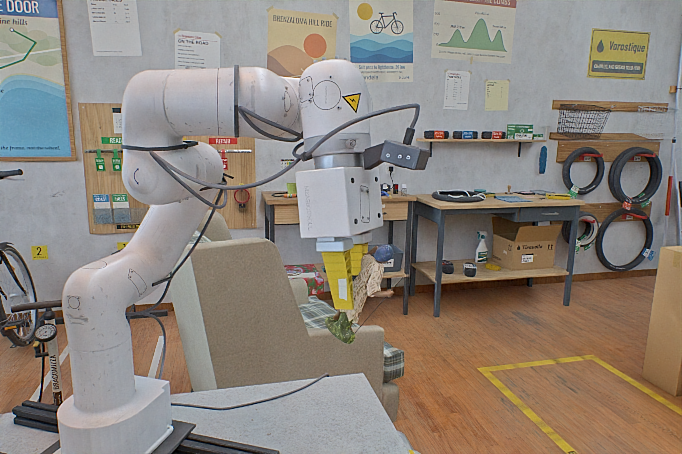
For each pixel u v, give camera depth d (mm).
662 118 4383
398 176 3882
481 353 3034
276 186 3662
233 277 1616
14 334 2830
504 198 3725
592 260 4499
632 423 2332
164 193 586
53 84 3177
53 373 2065
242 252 1612
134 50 3256
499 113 3988
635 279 4575
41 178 3271
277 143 3603
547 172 4204
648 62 4235
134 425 676
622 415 2396
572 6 3961
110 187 3370
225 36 3376
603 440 2202
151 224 739
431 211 3612
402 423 2308
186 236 743
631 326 3481
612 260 4555
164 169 572
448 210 3457
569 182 4174
